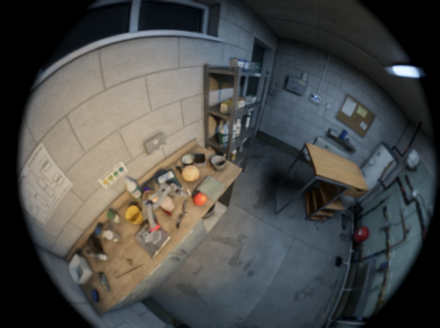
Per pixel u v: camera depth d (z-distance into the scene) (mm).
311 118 1841
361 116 1106
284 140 2490
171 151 882
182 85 649
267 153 2524
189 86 700
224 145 1171
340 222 1432
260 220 1527
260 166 2237
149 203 431
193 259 1100
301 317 433
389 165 661
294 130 2211
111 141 430
